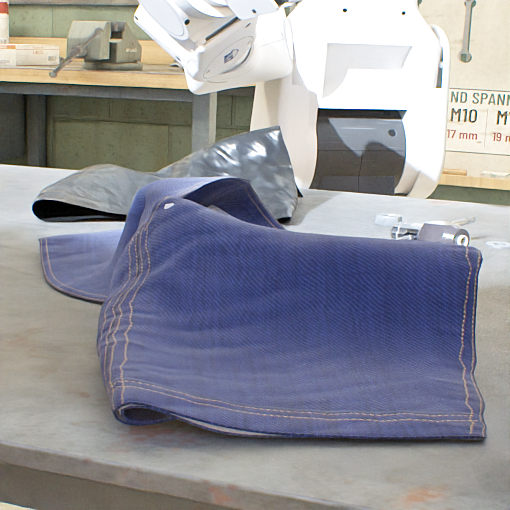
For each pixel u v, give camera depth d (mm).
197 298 502
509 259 762
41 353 506
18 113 3561
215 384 440
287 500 359
